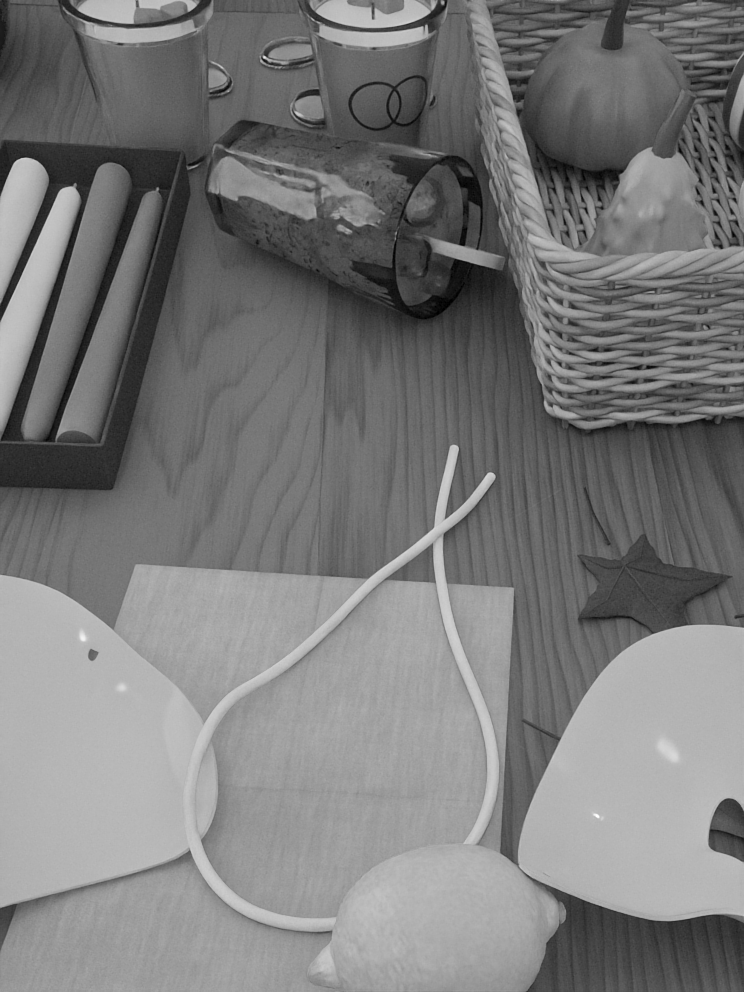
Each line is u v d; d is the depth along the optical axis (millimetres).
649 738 544
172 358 757
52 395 706
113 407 680
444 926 438
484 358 761
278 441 709
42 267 779
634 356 673
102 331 733
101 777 545
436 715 576
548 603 629
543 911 462
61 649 558
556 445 709
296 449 705
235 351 763
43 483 677
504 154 734
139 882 518
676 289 643
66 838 528
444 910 440
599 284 637
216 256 828
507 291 807
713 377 691
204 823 525
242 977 491
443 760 559
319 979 457
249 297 800
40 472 672
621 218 687
